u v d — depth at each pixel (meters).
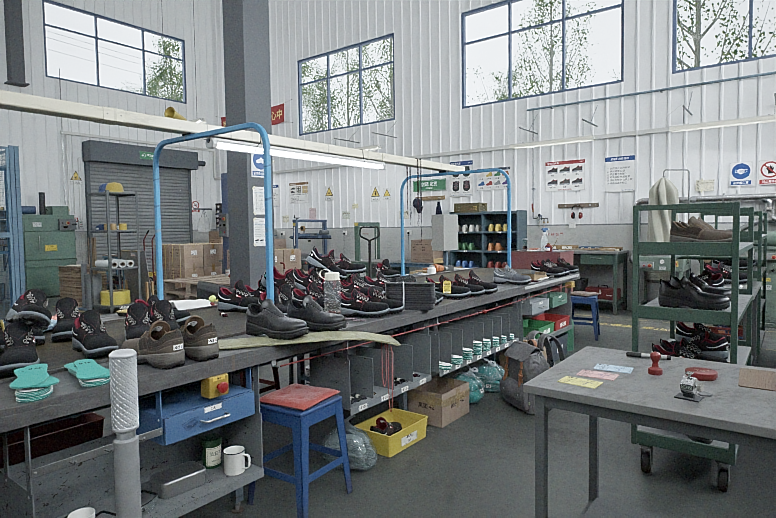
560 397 1.487
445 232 5.546
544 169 8.186
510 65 8.469
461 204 8.652
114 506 1.820
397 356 2.983
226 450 2.083
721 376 1.602
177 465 1.995
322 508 2.301
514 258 6.043
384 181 10.071
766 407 1.329
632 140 7.408
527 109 8.223
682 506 2.277
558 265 5.134
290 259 7.941
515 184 8.465
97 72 11.015
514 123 8.426
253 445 2.124
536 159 8.255
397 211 9.920
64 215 9.939
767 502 2.300
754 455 2.765
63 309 2.330
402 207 5.011
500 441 2.989
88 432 2.654
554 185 8.081
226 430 2.229
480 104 8.806
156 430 1.739
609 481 2.507
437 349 3.139
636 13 7.288
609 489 2.432
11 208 6.660
